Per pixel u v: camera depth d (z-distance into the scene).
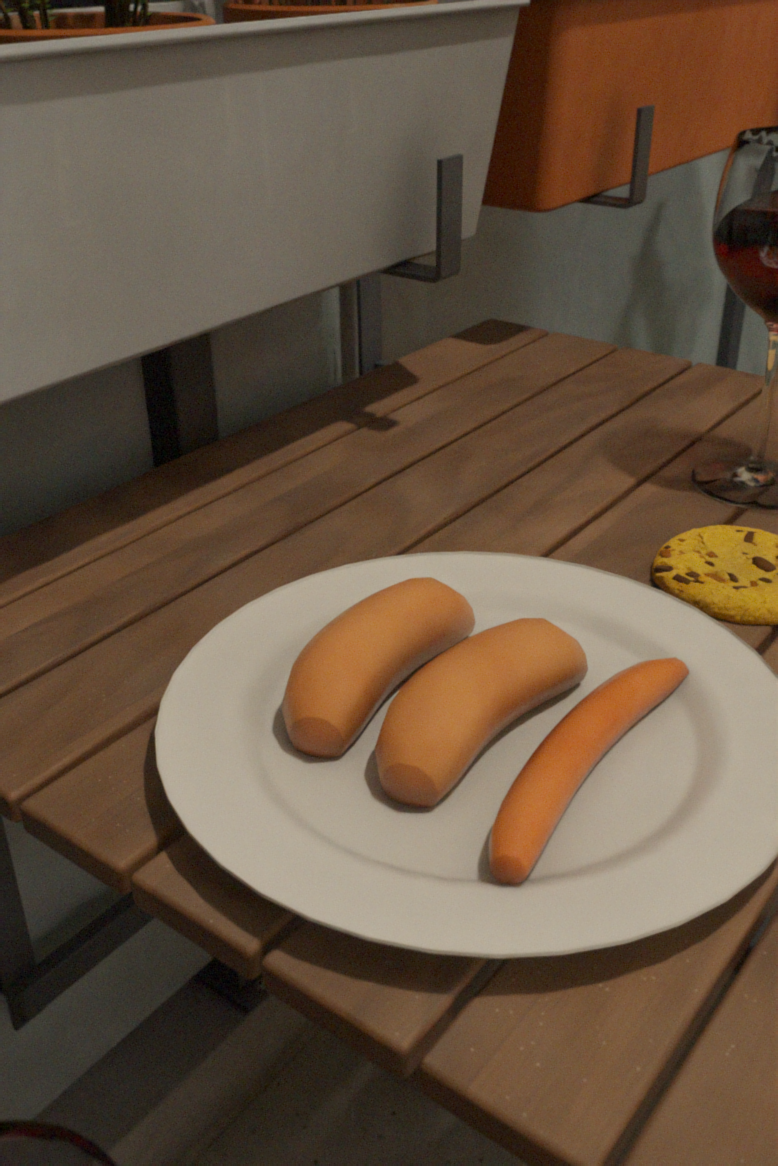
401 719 0.442
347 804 0.445
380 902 0.388
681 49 0.919
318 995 0.376
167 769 0.448
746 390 0.856
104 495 0.704
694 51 0.939
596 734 0.456
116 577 0.616
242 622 0.543
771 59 1.080
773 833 0.415
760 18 1.020
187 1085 1.067
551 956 0.389
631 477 0.723
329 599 0.561
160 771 0.447
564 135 0.823
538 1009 0.370
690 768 0.461
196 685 0.498
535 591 0.568
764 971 0.383
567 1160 0.326
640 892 0.391
